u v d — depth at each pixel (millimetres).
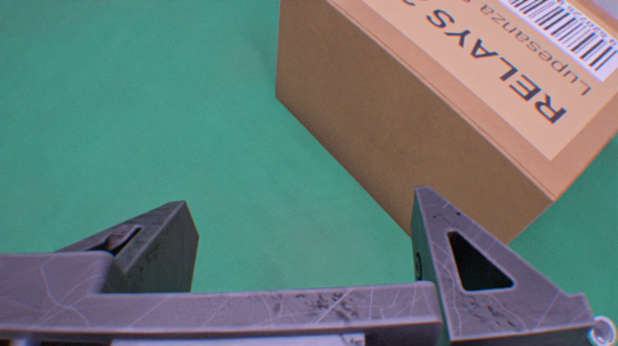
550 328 89
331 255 395
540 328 89
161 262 104
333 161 445
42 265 77
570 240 427
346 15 320
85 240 100
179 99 465
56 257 79
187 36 514
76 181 404
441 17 330
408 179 365
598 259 419
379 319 67
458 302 95
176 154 430
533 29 337
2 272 77
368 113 361
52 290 73
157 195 406
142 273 92
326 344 67
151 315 70
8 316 70
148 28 515
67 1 529
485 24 332
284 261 387
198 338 69
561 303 93
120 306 71
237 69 495
